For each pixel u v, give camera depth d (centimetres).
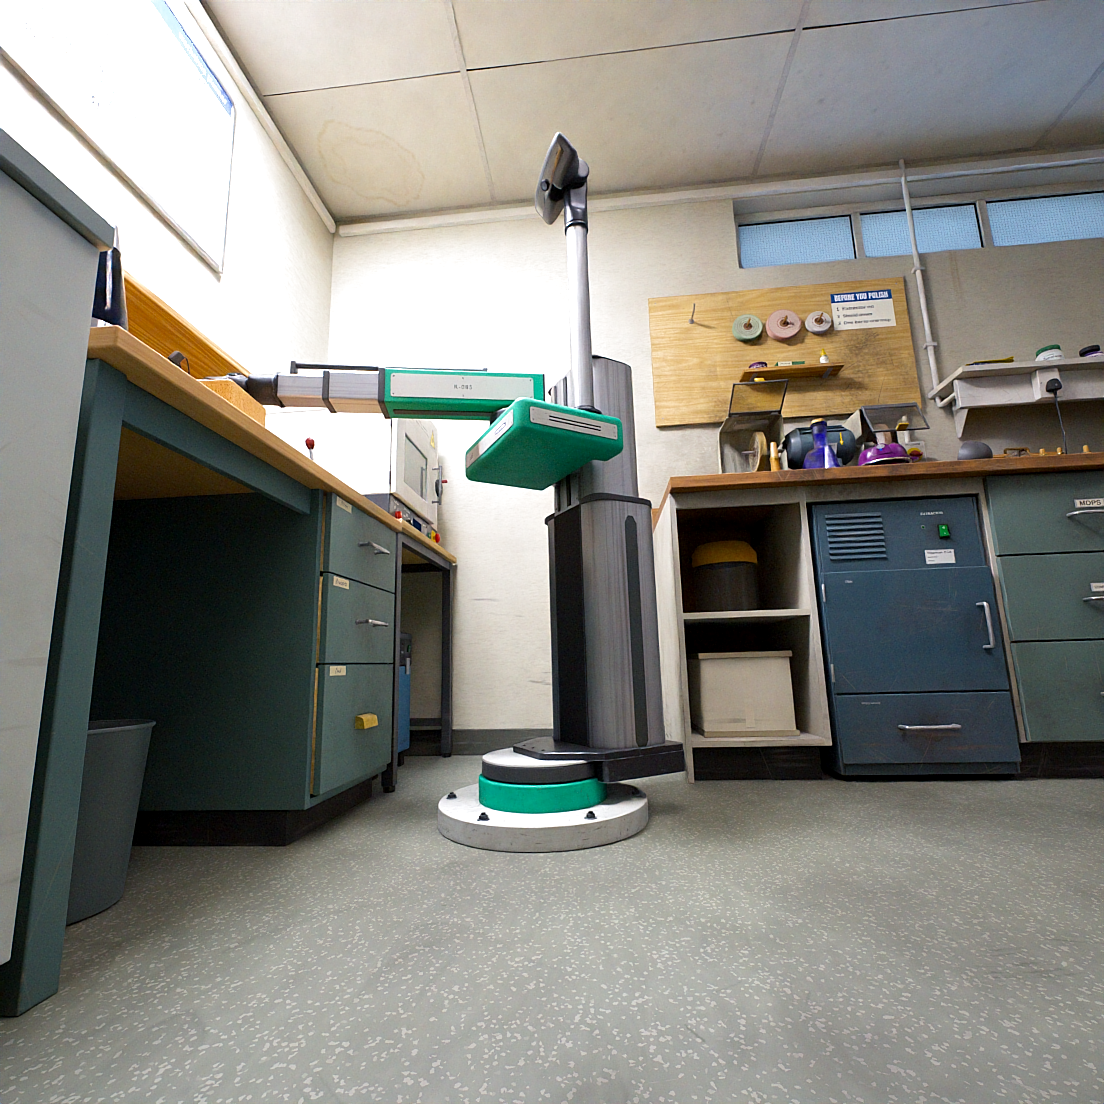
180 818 114.0
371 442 180.5
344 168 239.9
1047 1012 53.7
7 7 116.8
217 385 102.2
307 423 183.8
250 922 77.8
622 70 203.4
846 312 233.7
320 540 122.4
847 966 62.6
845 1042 50.3
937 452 222.6
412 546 182.4
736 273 243.8
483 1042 51.7
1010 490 160.3
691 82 208.3
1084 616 152.8
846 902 78.8
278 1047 51.8
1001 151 240.3
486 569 231.8
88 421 68.7
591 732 126.4
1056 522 157.6
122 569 124.3
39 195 60.1
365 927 75.4
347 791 138.5
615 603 128.6
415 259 260.2
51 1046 52.8
